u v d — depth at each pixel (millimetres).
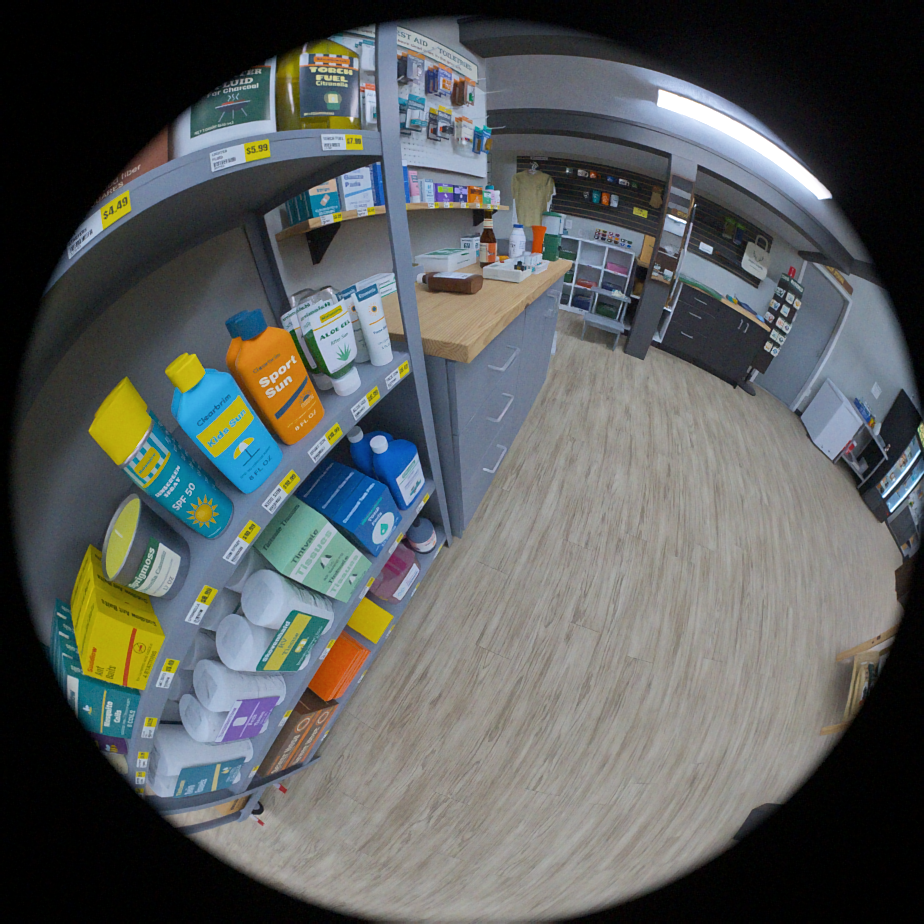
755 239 957
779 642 617
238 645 288
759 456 1419
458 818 437
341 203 362
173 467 153
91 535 163
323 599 495
